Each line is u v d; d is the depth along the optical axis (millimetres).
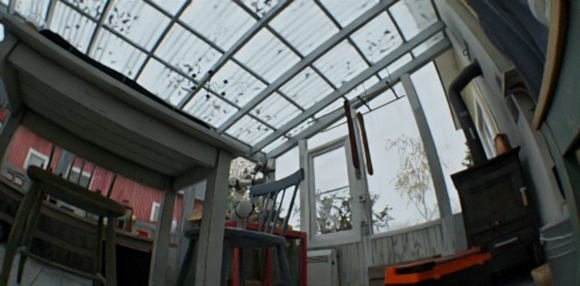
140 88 596
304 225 2547
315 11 2007
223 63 2161
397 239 1810
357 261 1959
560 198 578
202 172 851
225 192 730
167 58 2195
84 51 1895
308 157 2985
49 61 418
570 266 230
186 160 874
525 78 574
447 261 782
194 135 722
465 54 1764
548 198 679
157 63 2207
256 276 2526
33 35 353
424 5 1982
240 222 934
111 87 531
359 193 2274
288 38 2213
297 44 2261
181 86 2487
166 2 1749
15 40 326
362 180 2315
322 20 2093
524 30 569
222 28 2049
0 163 431
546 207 710
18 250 350
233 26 2046
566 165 238
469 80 1552
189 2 1662
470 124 1501
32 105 574
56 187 481
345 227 9252
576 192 201
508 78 862
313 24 2103
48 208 1036
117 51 1993
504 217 931
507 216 919
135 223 1793
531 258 835
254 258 2623
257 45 2233
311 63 2274
